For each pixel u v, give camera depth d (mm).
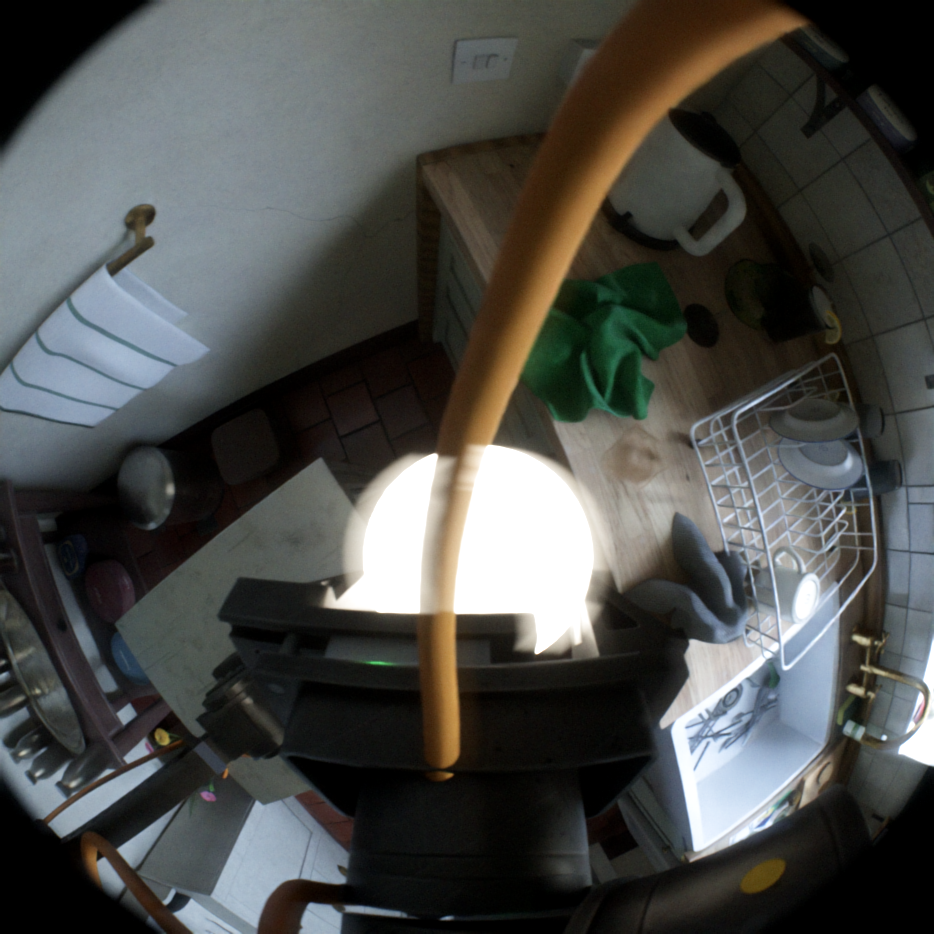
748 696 798
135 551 1284
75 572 975
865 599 584
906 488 452
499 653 99
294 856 943
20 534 542
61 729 497
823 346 572
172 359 623
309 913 685
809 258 525
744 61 312
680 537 523
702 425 547
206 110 260
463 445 54
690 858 530
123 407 798
